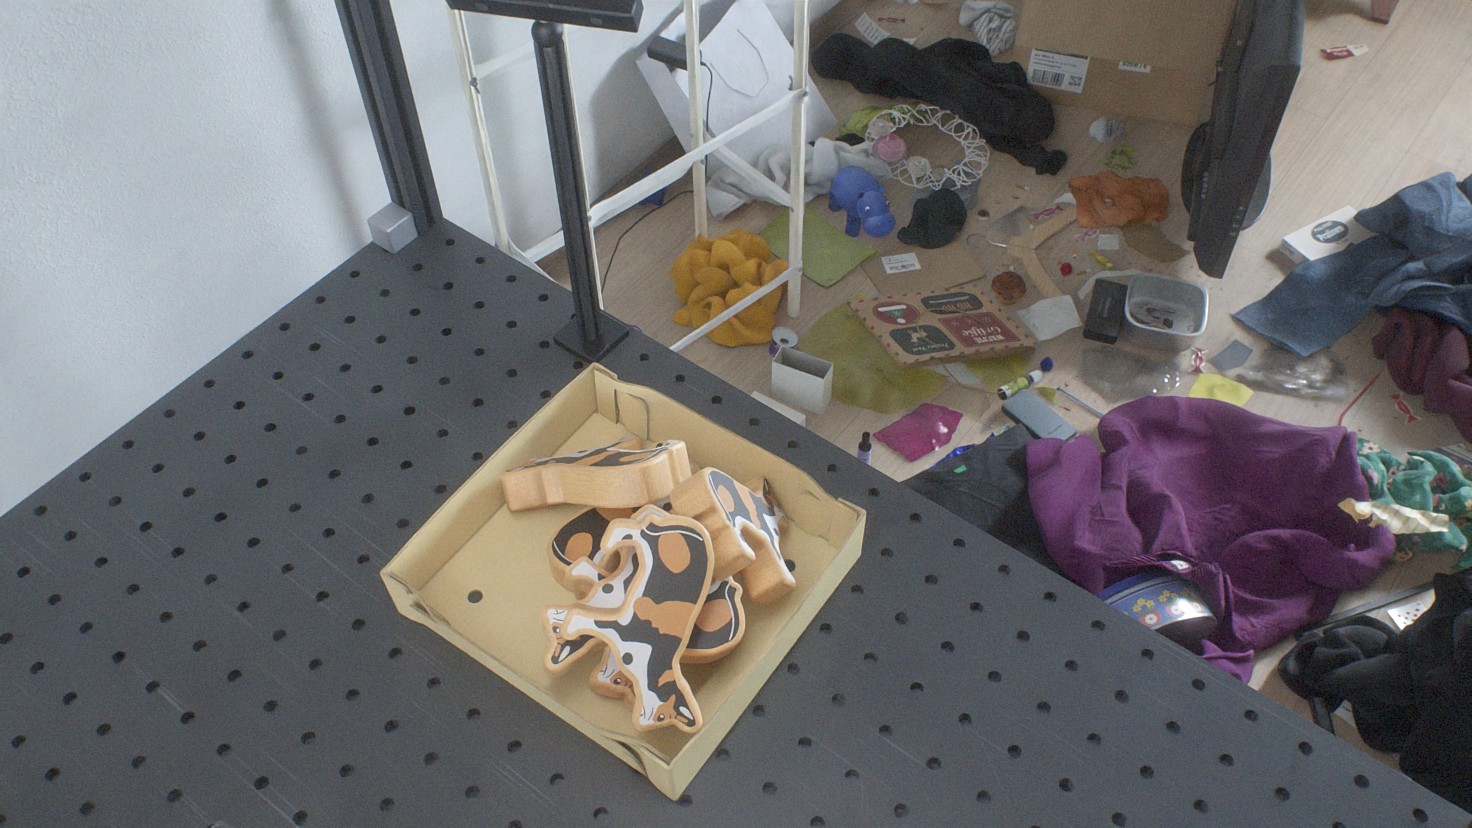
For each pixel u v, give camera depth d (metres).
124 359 1.995
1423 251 2.591
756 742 1.129
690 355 2.617
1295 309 2.654
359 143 2.182
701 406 1.368
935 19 3.345
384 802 1.102
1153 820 1.083
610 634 1.047
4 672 1.174
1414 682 2.024
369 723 1.141
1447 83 3.169
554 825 1.083
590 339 1.410
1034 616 1.207
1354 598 2.255
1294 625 2.182
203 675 1.171
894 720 1.141
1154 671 1.170
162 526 1.274
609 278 2.756
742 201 2.845
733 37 2.755
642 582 1.050
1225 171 2.520
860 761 1.117
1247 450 2.383
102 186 1.822
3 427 1.876
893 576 1.235
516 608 1.211
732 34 2.752
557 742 1.129
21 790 1.104
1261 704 1.150
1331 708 2.110
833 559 1.167
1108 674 1.169
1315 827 1.079
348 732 1.136
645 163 2.899
